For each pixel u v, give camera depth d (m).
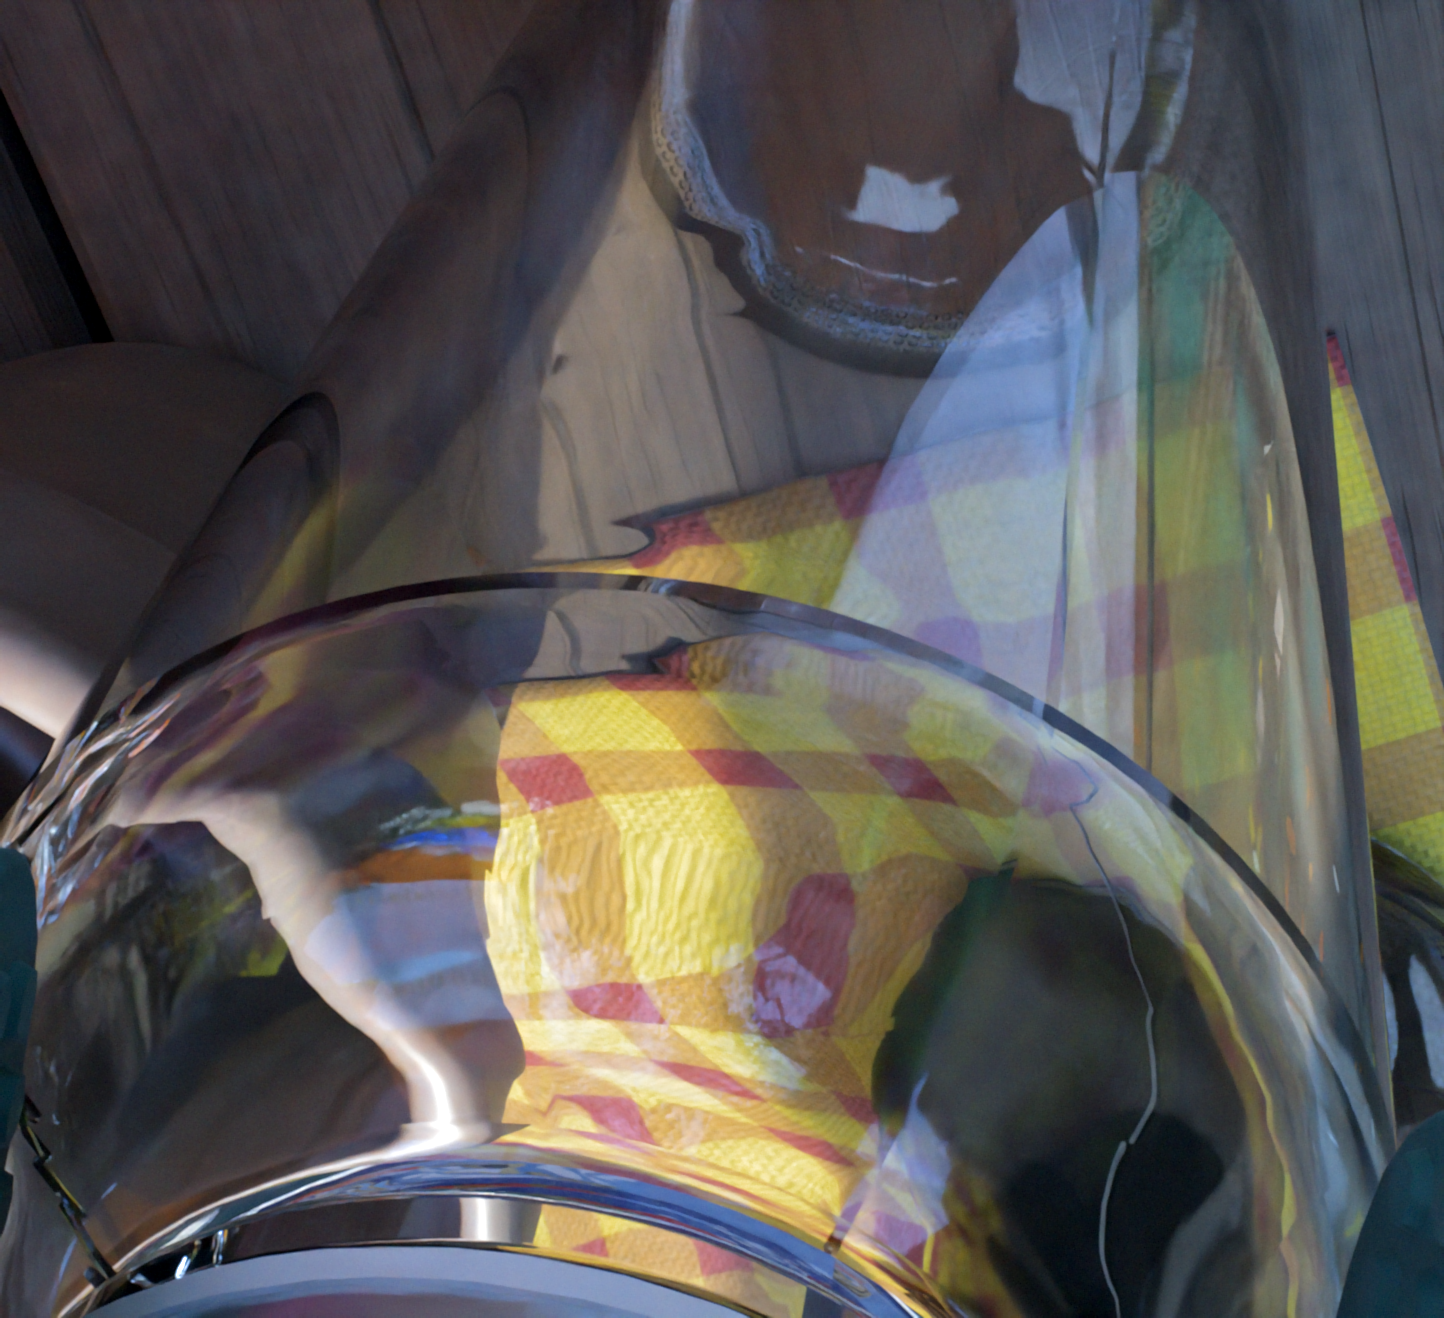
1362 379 0.277
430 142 0.279
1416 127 0.263
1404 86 0.262
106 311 0.296
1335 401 0.277
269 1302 0.089
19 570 0.204
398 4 0.272
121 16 0.277
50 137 0.285
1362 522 0.283
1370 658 0.291
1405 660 0.291
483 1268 0.088
